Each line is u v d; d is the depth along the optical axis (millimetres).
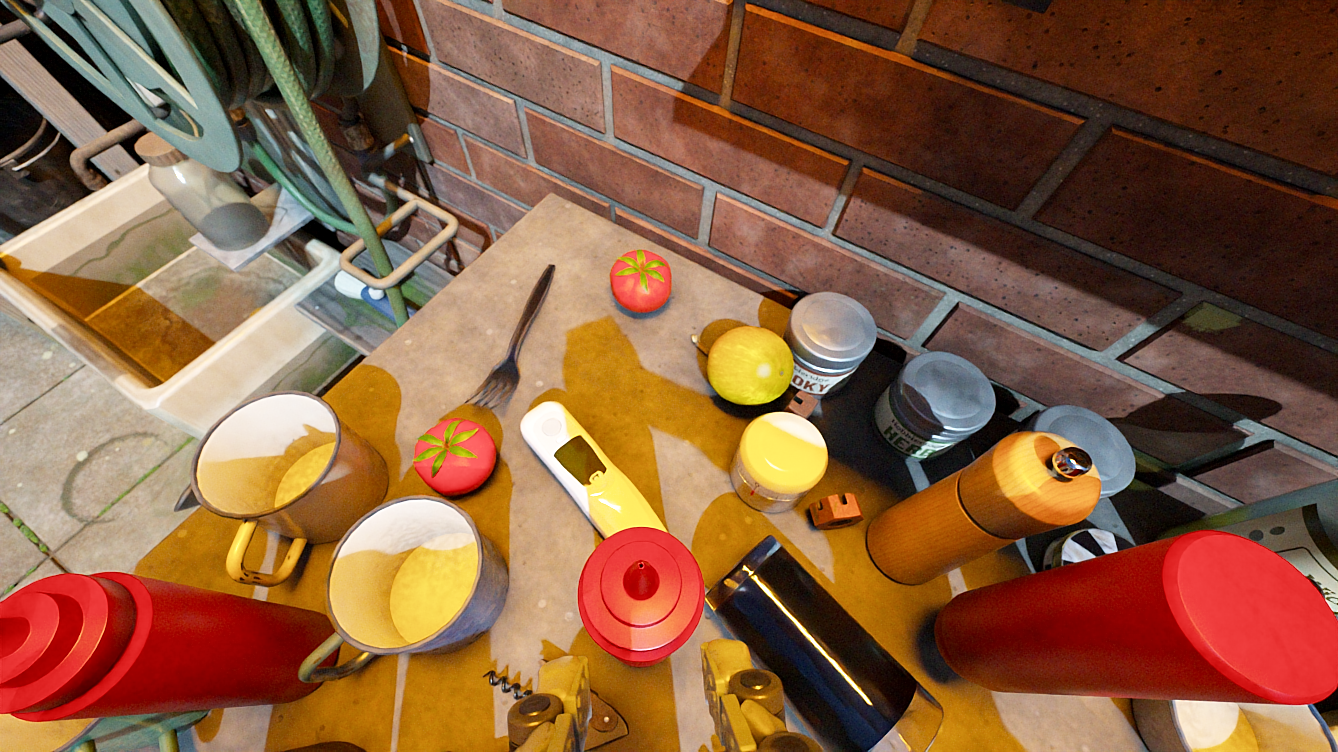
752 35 347
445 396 438
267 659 277
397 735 322
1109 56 260
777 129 392
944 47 295
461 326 473
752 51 355
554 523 388
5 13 1285
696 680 341
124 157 1187
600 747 322
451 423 379
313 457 403
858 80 332
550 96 489
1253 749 327
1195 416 376
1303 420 338
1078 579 217
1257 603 172
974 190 343
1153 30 245
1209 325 327
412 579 362
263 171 1042
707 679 141
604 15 397
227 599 263
